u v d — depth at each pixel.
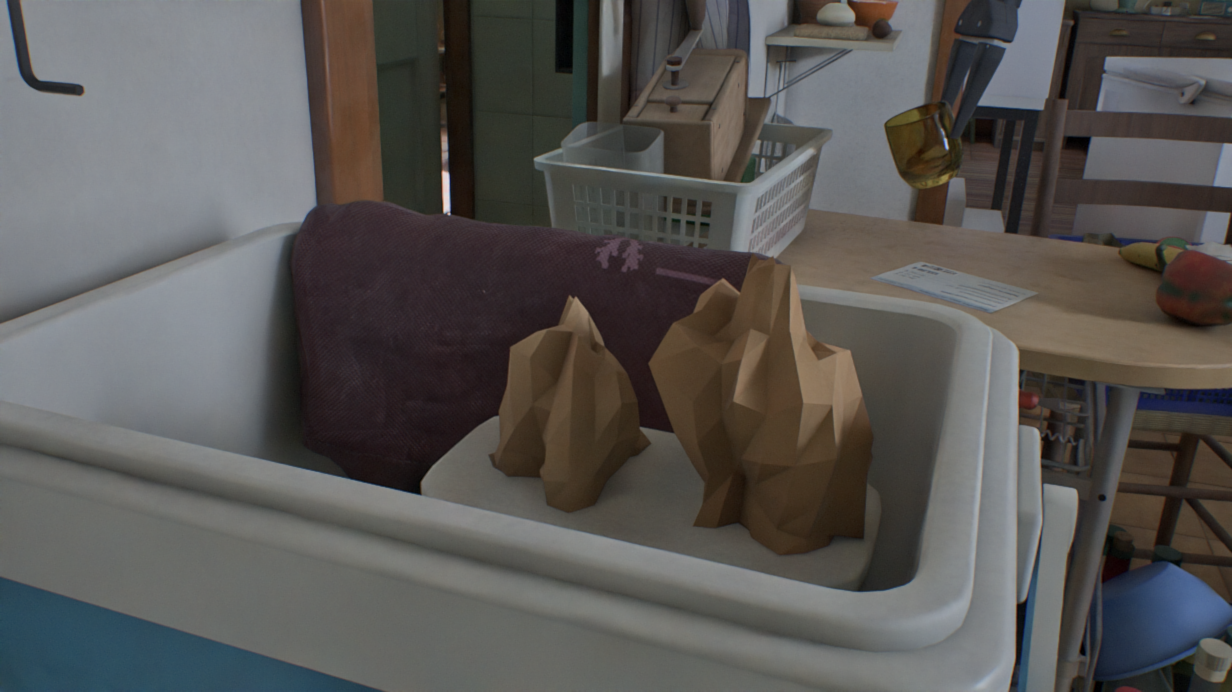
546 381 0.405
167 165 0.547
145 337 0.467
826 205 2.797
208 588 0.305
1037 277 1.197
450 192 2.349
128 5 0.507
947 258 1.259
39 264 0.476
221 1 0.571
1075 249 1.314
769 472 0.377
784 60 2.620
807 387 0.357
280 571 0.291
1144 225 2.870
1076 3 6.254
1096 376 0.971
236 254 0.517
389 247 0.529
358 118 0.695
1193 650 1.167
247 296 0.529
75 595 0.328
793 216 1.282
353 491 0.296
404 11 2.072
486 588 0.270
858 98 2.677
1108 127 1.830
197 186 0.572
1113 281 1.191
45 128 0.469
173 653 0.328
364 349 0.533
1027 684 0.316
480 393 0.522
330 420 0.546
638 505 0.418
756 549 0.390
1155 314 1.086
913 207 2.731
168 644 0.327
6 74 0.446
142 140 0.528
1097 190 1.859
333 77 0.659
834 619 0.249
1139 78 2.882
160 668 0.333
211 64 0.570
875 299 0.470
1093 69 6.023
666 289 0.485
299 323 0.554
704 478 0.405
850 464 0.382
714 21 1.403
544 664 0.269
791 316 0.367
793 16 2.655
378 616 0.284
